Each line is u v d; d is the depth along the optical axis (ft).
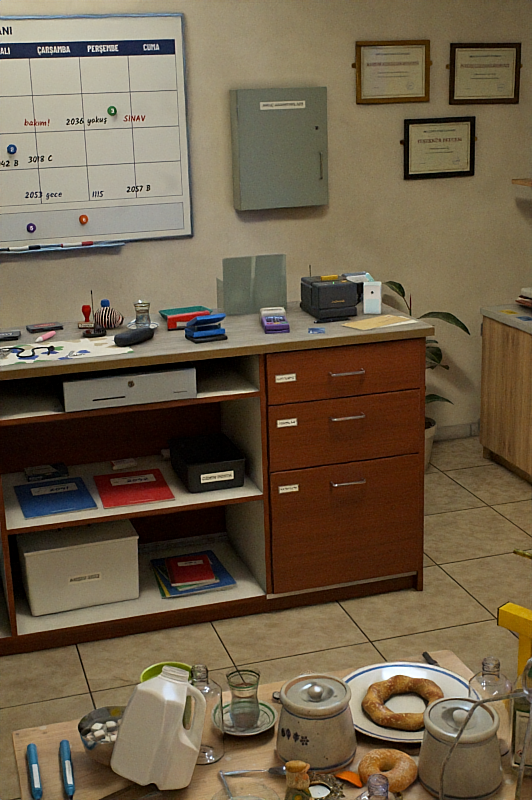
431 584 12.881
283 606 12.394
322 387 11.653
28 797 5.440
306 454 11.802
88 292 15.601
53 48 14.581
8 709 10.577
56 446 12.815
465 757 5.242
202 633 11.916
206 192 15.720
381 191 16.485
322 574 12.244
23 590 12.463
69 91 14.782
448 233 16.981
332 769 5.551
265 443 11.698
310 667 11.160
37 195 15.013
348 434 11.886
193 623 12.120
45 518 11.376
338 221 16.411
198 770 5.613
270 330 11.752
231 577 12.497
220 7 15.109
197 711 5.479
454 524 14.563
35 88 14.647
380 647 11.505
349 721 5.610
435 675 6.336
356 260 16.655
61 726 6.036
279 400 11.549
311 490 11.932
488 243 17.223
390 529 12.348
